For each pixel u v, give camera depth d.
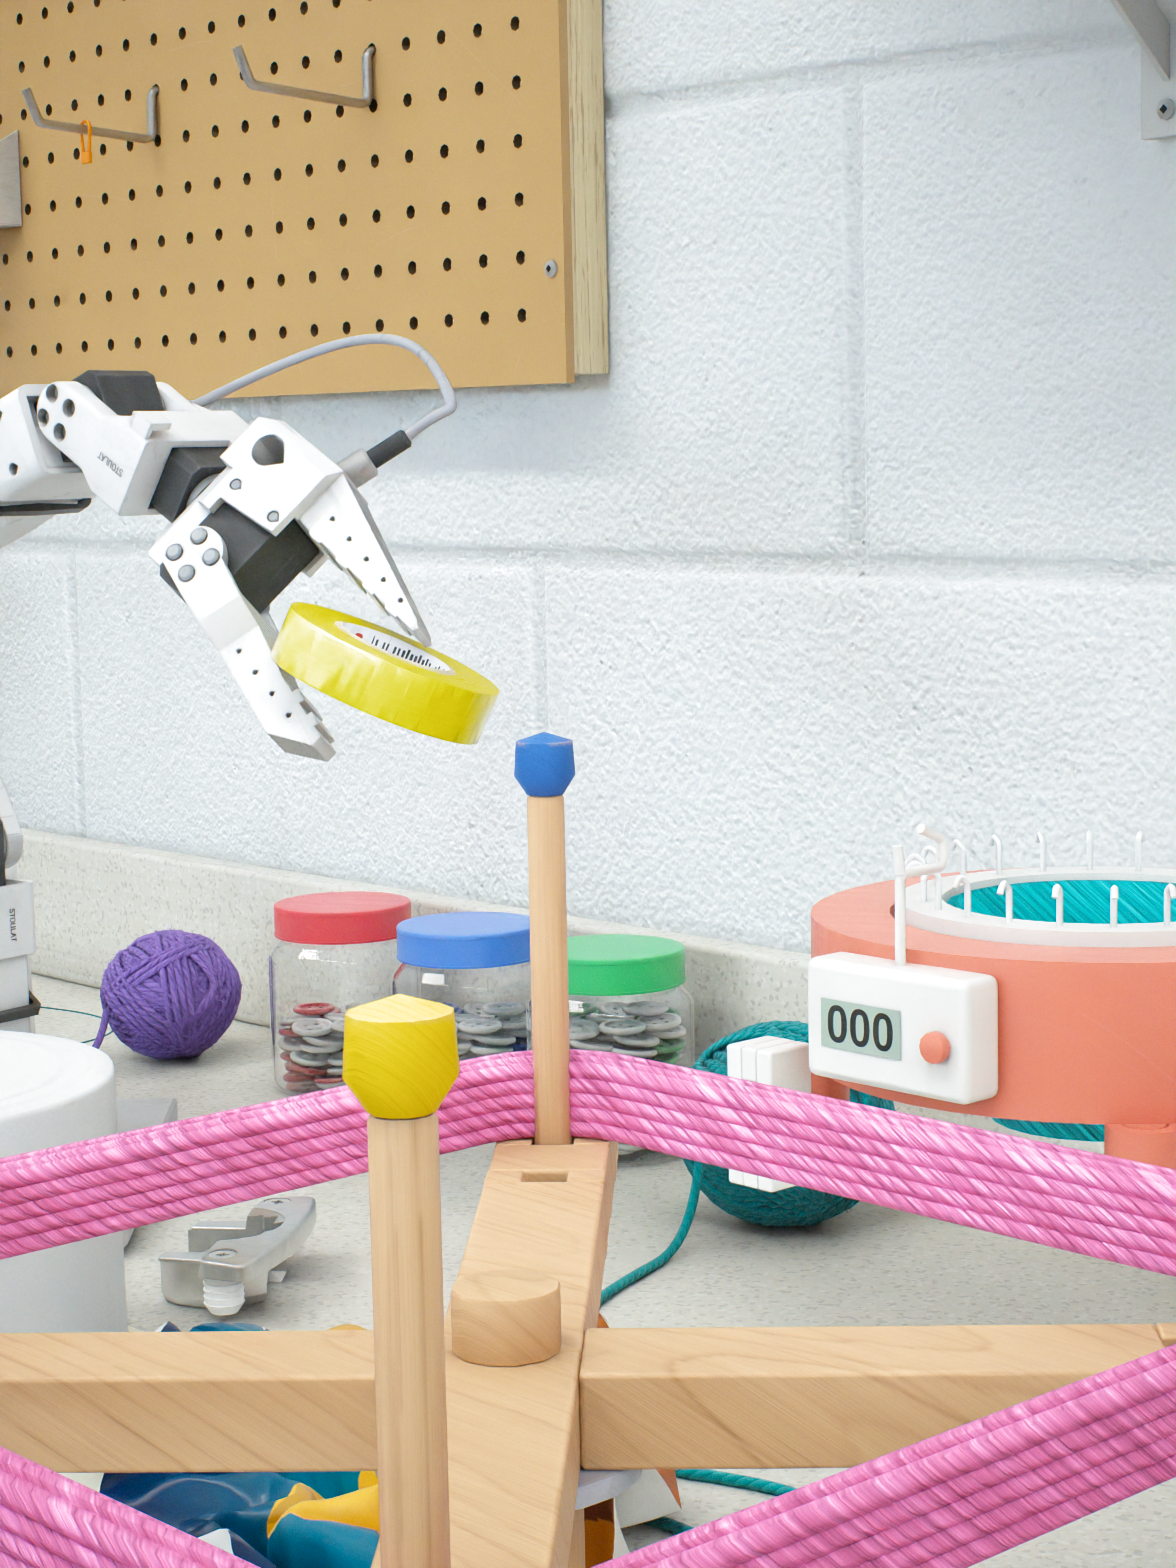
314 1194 1.127
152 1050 1.367
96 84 1.494
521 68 1.250
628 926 1.262
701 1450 0.447
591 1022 1.170
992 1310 0.959
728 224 1.211
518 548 1.333
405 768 1.409
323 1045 1.289
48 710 1.647
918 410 1.144
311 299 1.376
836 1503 0.345
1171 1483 0.798
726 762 1.243
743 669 1.230
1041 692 1.111
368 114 1.331
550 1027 0.591
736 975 1.197
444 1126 0.584
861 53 1.148
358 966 1.390
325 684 0.909
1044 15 1.079
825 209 1.170
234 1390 0.449
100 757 1.612
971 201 1.114
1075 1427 0.376
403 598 0.946
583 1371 0.447
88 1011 1.505
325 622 0.930
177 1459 0.450
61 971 1.592
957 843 0.900
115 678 1.593
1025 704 1.118
